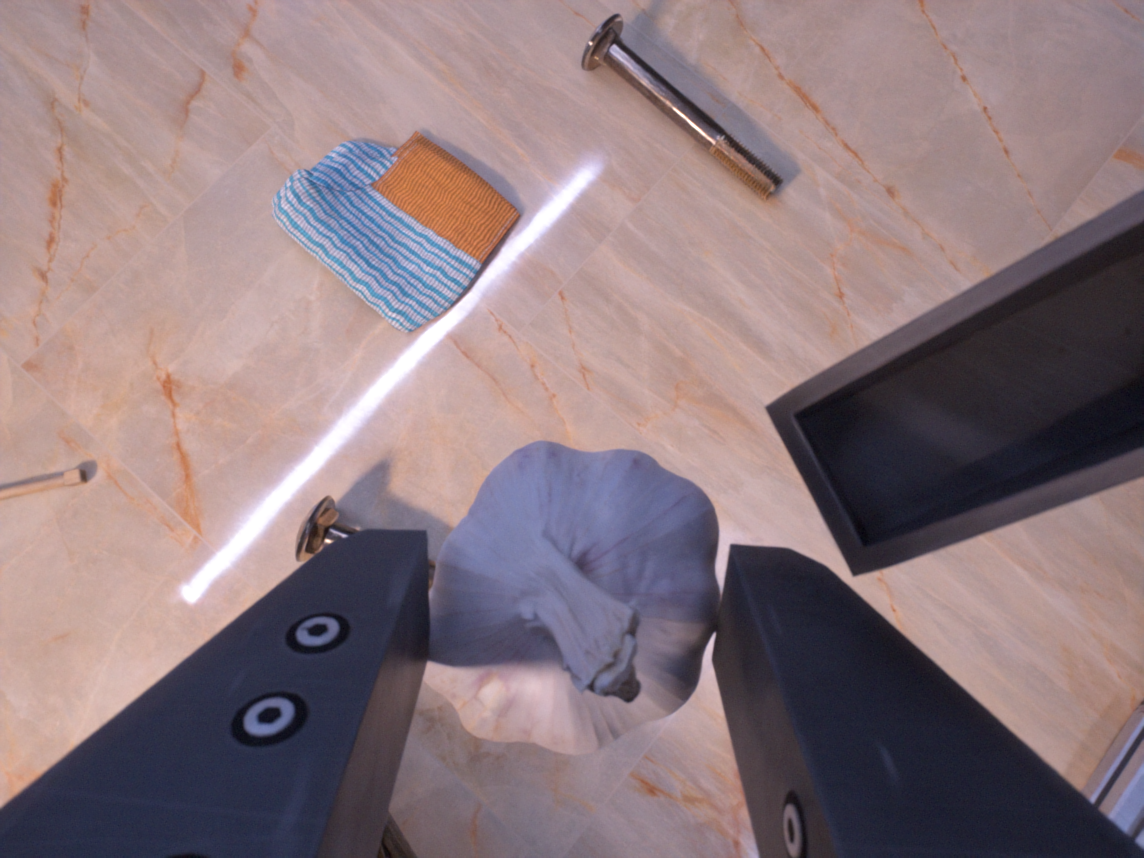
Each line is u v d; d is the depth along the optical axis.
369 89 0.514
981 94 0.523
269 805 0.075
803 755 0.085
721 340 0.484
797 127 0.515
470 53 0.522
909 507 0.099
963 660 0.447
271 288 0.484
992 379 0.095
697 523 0.130
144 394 0.469
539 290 0.488
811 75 0.524
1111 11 0.539
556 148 0.508
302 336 0.478
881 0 0.537
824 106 0.519
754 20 0.532
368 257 0.467
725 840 0.424
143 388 0.470
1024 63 0.529
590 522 0.122
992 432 0.095
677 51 0.525
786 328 0.486
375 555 0.116
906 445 0.099
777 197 0.505
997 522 0.080
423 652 0.126
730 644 0.121
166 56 0.516
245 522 0.454
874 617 0.109
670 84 0.493
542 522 0.121
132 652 0.438
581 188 0.503
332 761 0.080
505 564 0.121
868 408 0.101
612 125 0.513
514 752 0.431
